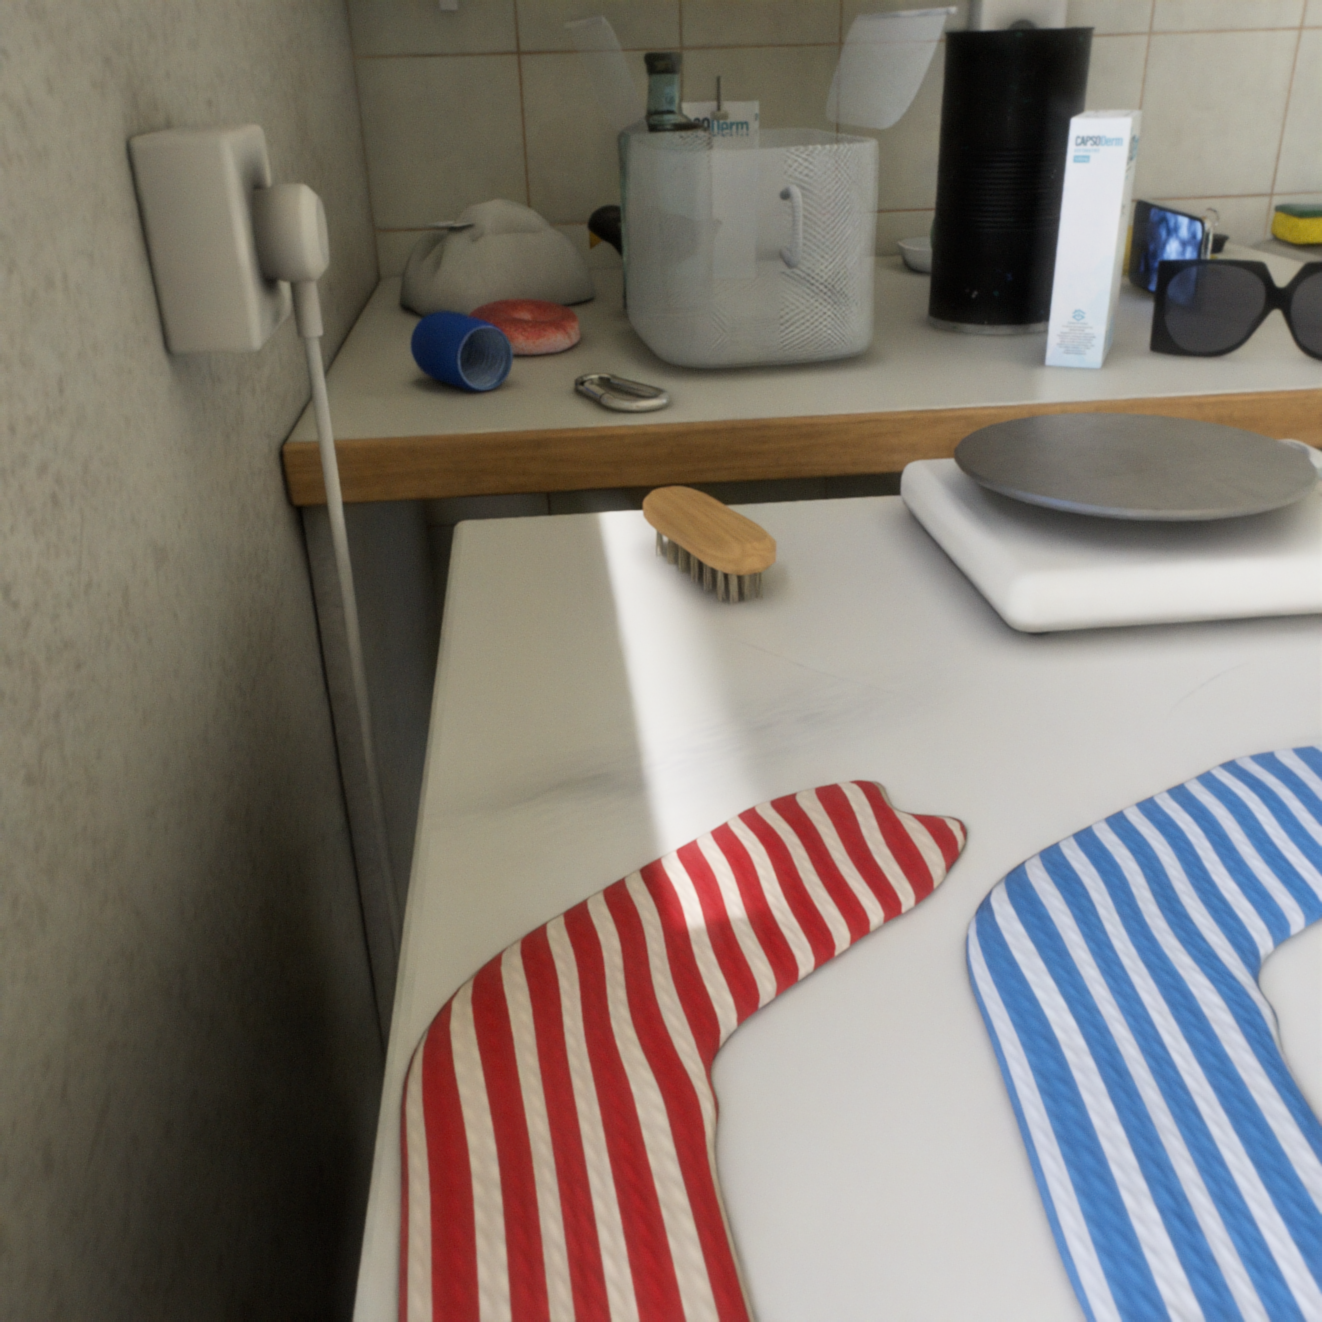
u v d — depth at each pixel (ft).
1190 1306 0.787
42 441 1.270
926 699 1.549
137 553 1.538
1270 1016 1.024
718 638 1.724
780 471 2.502
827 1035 1.030
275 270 1.766
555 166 4.097
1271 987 1.069
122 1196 1.351
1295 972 1.085
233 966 1.843
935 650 1.673
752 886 1.189
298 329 1.835
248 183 1.712
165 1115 1.505
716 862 1.226
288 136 2.734
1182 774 1.378
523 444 2.427
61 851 1.248
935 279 3.183
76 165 1.424
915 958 1.113
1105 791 1.351
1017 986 1.059
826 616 1.781
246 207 1.689
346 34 3.805
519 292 3.521
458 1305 0.803
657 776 1.402
